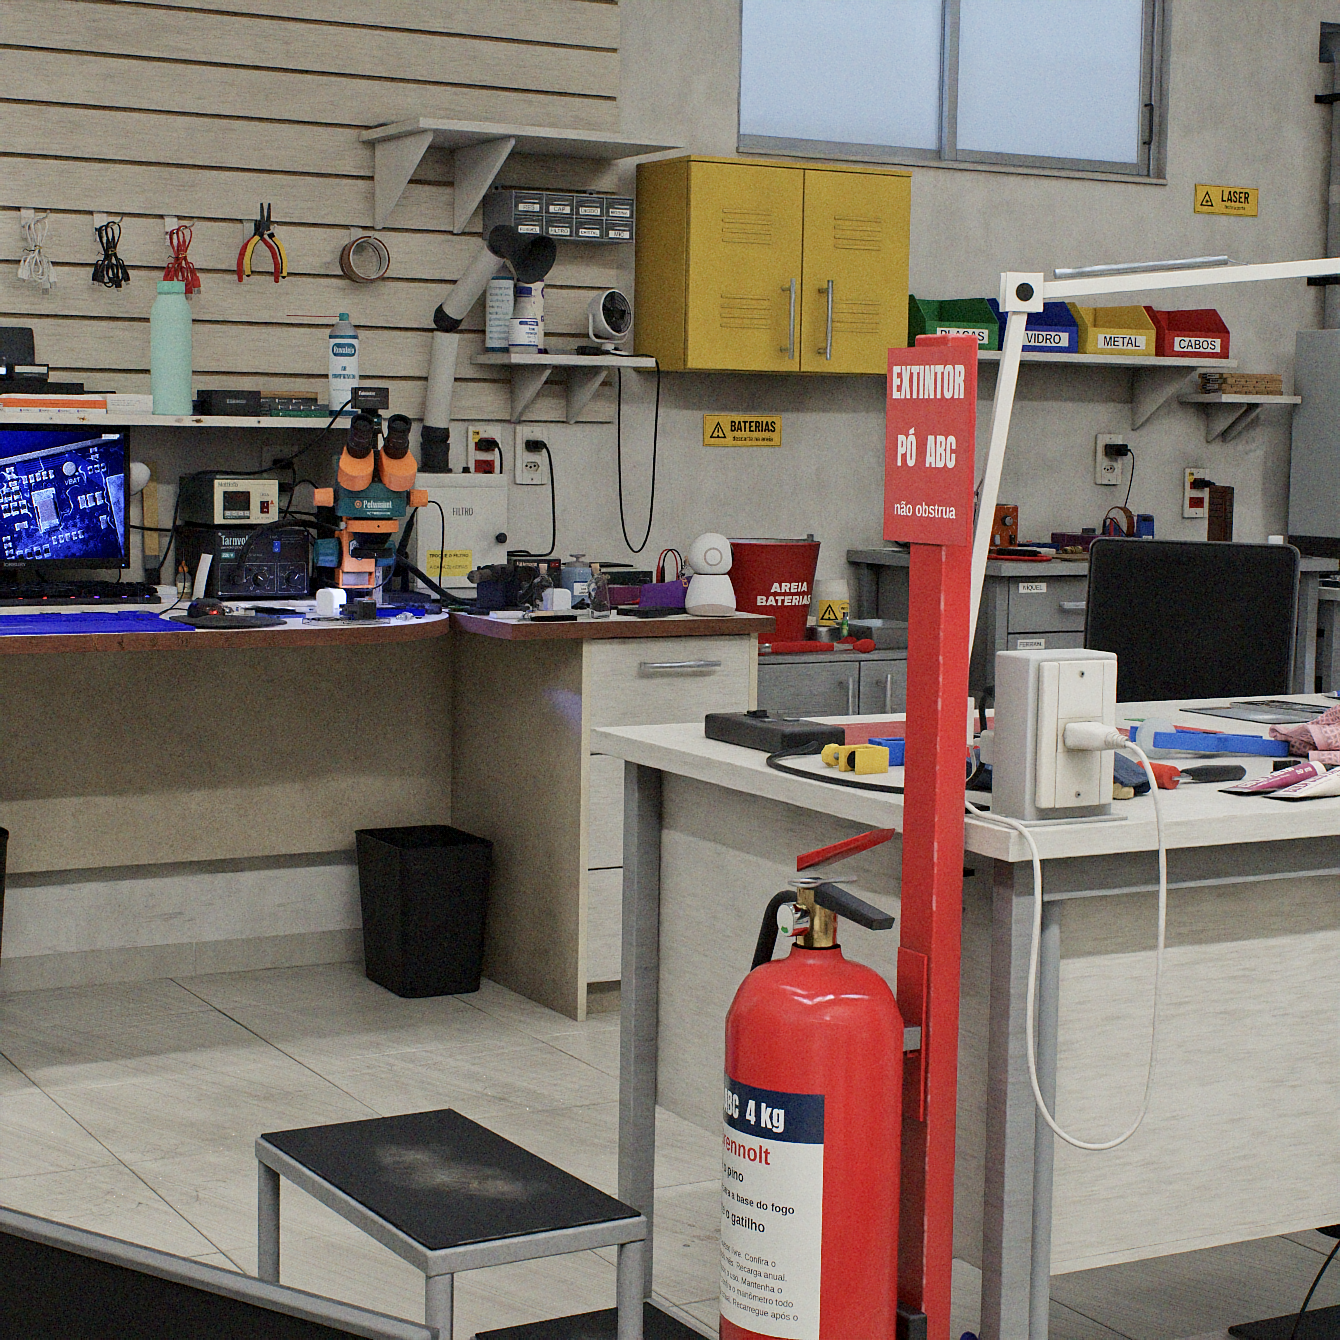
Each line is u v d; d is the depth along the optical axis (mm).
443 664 5232
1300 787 2258
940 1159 2113
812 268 5378
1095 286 2127
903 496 2103
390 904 4963
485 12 5209
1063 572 5331
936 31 5853
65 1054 4472
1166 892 2204
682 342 5269
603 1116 4131
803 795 2327
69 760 4874
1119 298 6076
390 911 4967
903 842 2122
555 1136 4010
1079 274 2128
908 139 5843
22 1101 4161
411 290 5186
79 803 4891
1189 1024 2230
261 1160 2348
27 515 4721
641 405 5485
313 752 5112
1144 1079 2211
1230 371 6260
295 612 4662
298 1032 4660
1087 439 6068
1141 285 2133
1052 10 5966
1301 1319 2609
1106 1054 2188
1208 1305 3282
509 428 5340
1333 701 3102
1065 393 6025
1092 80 6040
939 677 2070
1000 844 2061
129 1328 1548
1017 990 2092
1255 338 6288
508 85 5248
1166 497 6199
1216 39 6145
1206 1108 2248
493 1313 3207
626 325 5296
